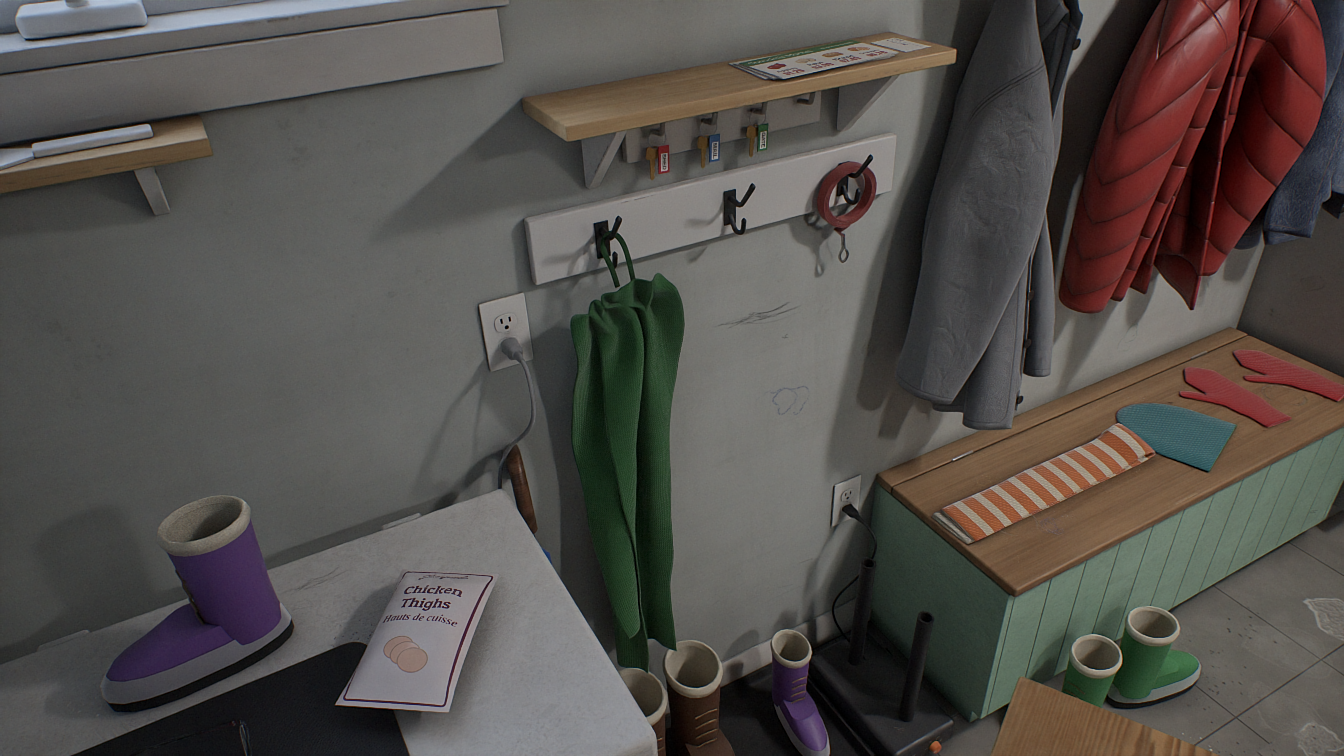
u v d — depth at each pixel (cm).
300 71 104.3
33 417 109.0
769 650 206.8
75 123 96.2
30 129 94.6
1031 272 165.7
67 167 90.3
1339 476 225.4
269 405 122.7
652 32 124.3
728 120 134.9
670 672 182.1
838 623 215.6
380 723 101.9
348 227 116.6
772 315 160.0
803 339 166.5
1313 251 221.6
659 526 161.8
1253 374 223.4
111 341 109.3
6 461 109.9
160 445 118.1
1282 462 203.3
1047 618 182.0
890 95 149.6
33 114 94.1
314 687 106.4
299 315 118.9
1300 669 205.2
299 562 124.3
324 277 118.2
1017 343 164.7
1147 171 162.1
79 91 95.1
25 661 111.5
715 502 175.9
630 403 142.1
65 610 122.4
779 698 194.9
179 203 105.8
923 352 166.3
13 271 101.0
